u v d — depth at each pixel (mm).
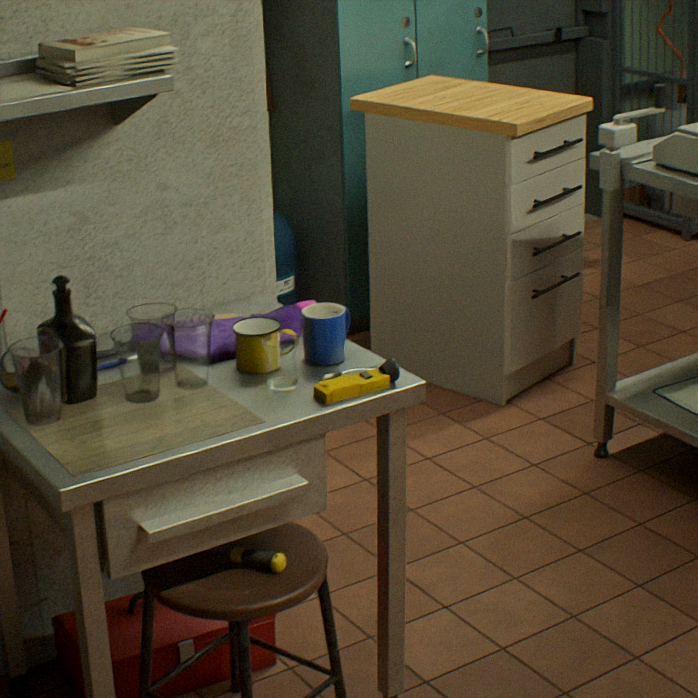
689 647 2732
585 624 2867
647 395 3474
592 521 3279
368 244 4186
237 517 2299
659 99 3268
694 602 2889
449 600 3017
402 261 4097
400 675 2612
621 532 3216
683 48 5535
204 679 2777
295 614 3023
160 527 2195
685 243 5178
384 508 2484
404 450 2448
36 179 2602
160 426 2300
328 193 4454
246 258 2865
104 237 2701
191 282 2820
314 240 4599
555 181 3868
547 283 3948
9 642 2754
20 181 2589
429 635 2894
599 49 5335
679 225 5223
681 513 3264
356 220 4415
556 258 3954
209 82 2714
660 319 4470
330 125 4354
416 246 4038
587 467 3546
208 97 2722
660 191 5346
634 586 2983
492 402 3976
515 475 3545
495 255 3822
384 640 2581
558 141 3838
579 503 3370
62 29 2544
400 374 2429
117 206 2696
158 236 2756
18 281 2642
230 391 2418
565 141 3848
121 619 2759
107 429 2304
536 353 3985
